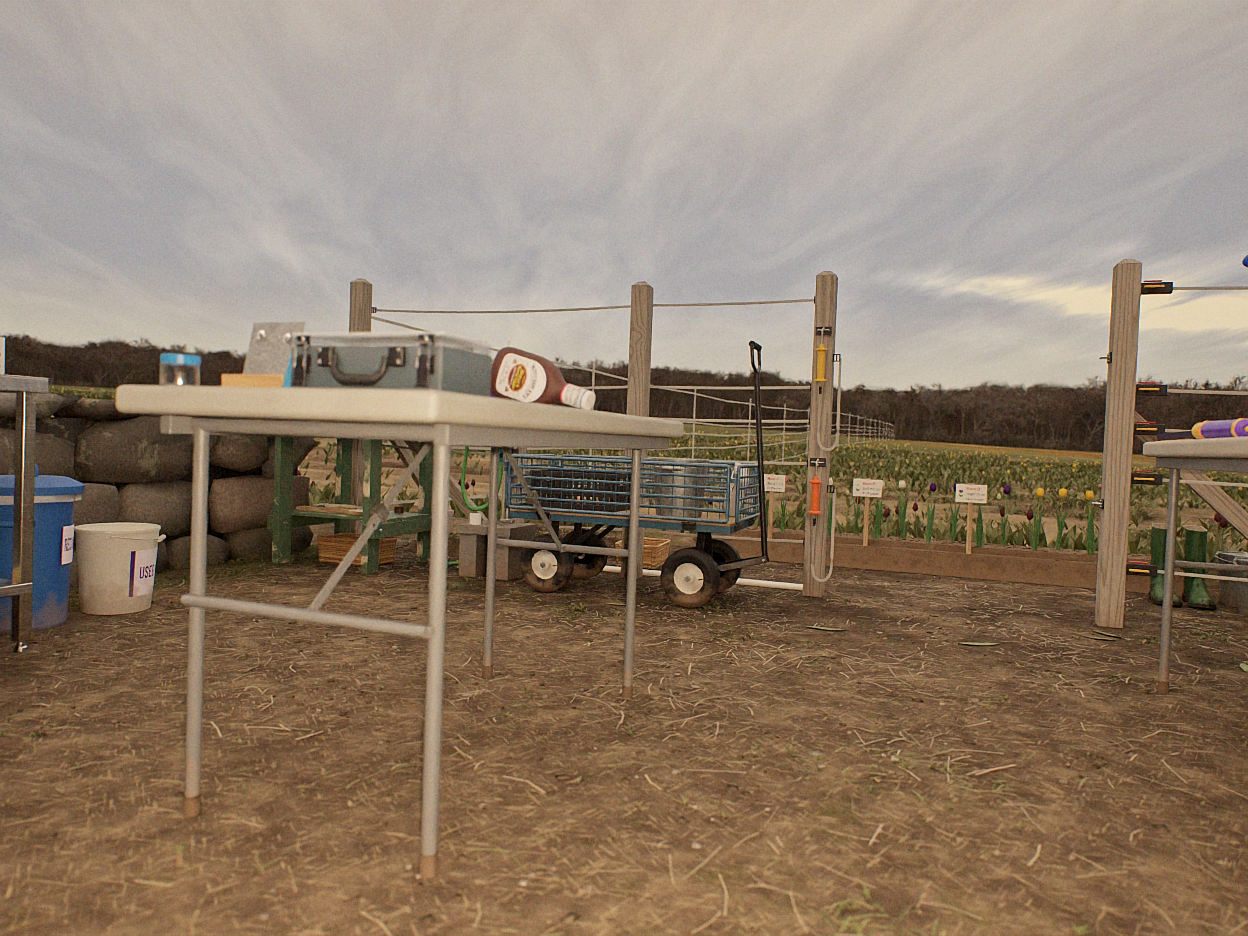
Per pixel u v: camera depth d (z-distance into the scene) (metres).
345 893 1.232
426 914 1.186
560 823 1.483
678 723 2.038
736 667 2.575
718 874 1.328
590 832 1.454
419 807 1.525
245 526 4.278
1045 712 2.239
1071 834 1.517
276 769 1.671
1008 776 1.781
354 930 1.142
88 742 1.774
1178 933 1.211
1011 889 1.316
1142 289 3.384
